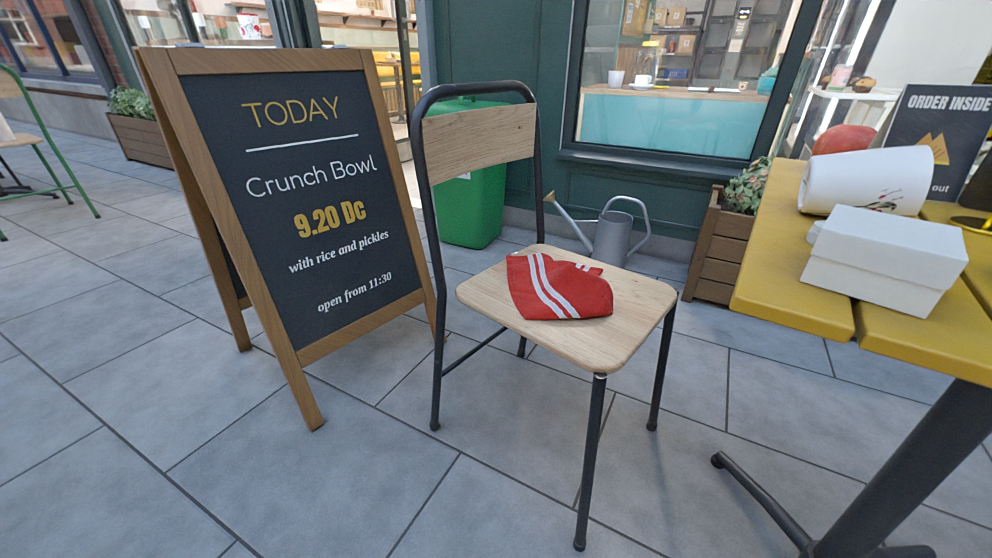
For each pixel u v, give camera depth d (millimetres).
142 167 3352
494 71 1929
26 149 3906
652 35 6201
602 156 1852
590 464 694
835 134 615
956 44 1841
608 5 2773
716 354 1330
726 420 1092
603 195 1942
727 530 840
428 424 1073
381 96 1077
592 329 708
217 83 812
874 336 277
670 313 865
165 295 1622
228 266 1126
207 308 1543
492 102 1844
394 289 1192
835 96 1653
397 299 1204
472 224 1929
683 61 6372
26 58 5052
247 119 858
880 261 296
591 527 844
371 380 1214
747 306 318
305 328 1006
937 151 513
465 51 1954
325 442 1021
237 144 850
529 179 2091
